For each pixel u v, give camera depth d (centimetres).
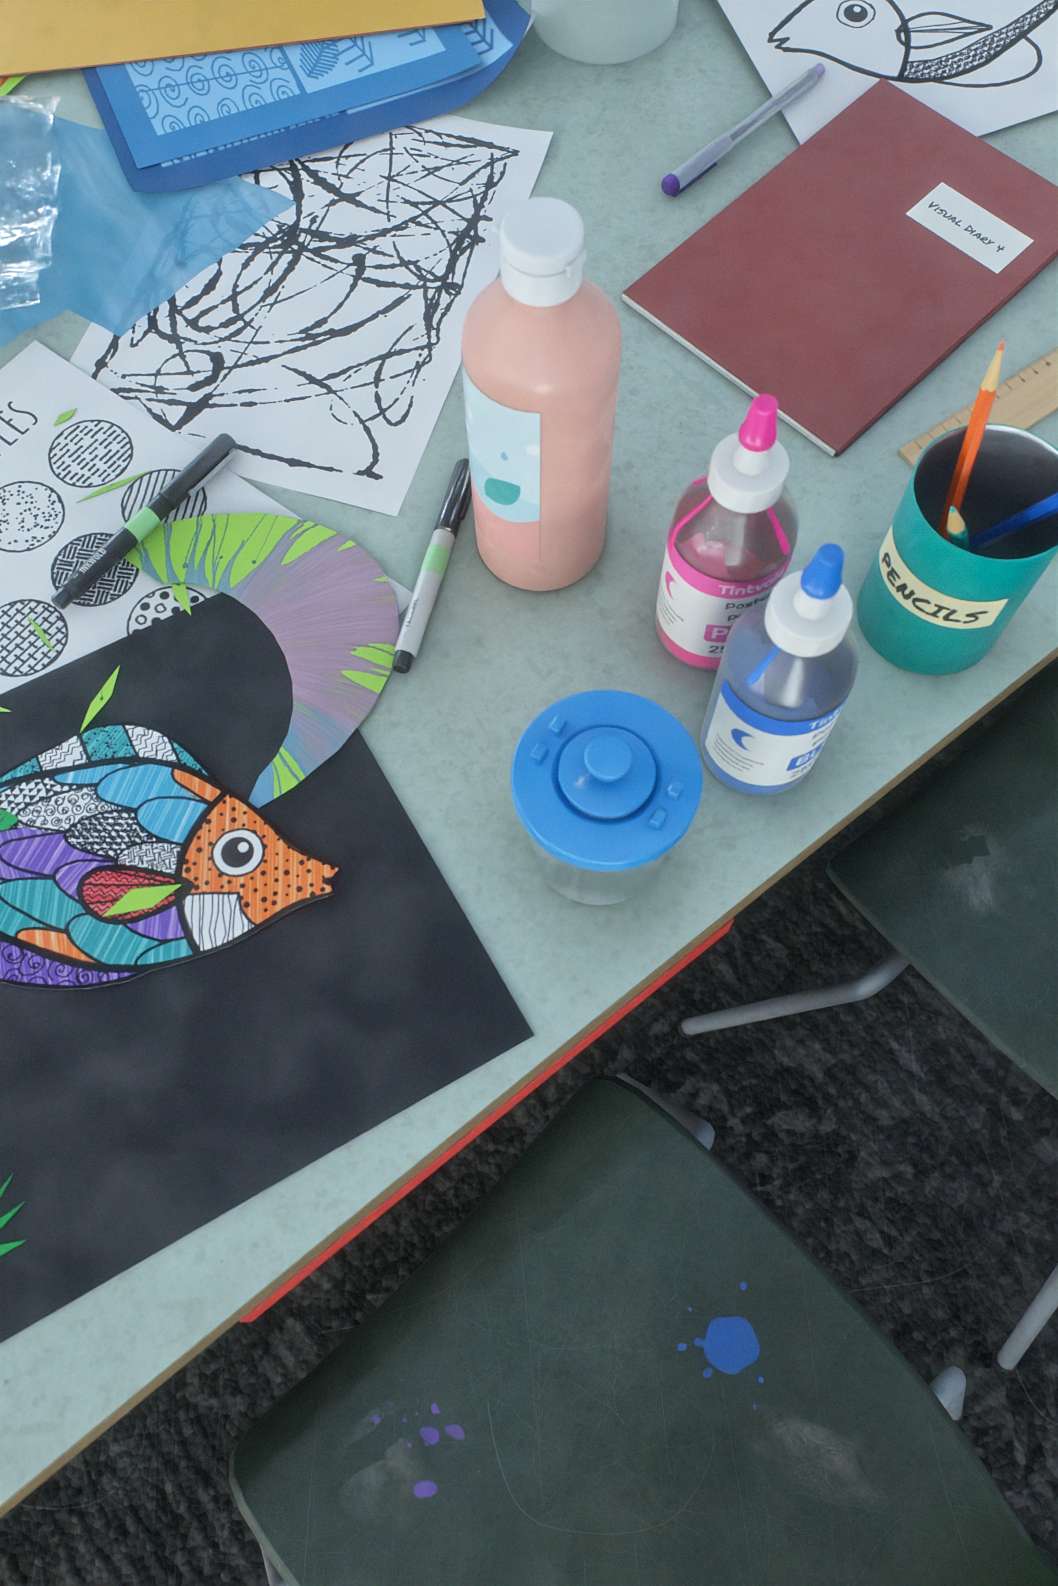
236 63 83.5
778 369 72.7
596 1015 58.5
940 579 57.9
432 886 60.9
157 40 84.1
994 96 81.2
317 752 63.7
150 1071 57.5
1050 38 82.8
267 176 79.9
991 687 65.0
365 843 61.8
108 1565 105.6
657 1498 73.8
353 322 75.2
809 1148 117.9
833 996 93.0
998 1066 120.7
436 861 61.6
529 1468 74.3
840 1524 72.6
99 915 60.4
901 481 70.2
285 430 72.1
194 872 61.1
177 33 84.3
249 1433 76.0
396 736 64.3
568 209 49.6
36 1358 53.1
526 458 56.9
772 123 81.2
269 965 59.4
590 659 66.0
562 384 52.9
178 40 84.0
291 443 71.7
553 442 55.9
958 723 64.2
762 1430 74.9
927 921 86.4
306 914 60.4
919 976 124.3
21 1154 56.2
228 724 64.5
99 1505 107.3
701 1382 76.0
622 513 69.6
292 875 61.0
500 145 80.7
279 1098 57.0
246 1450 75.1
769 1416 75.1
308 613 67.0
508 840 62.0
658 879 61.1
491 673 65.7
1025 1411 109.2
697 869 61.2
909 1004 123.2
